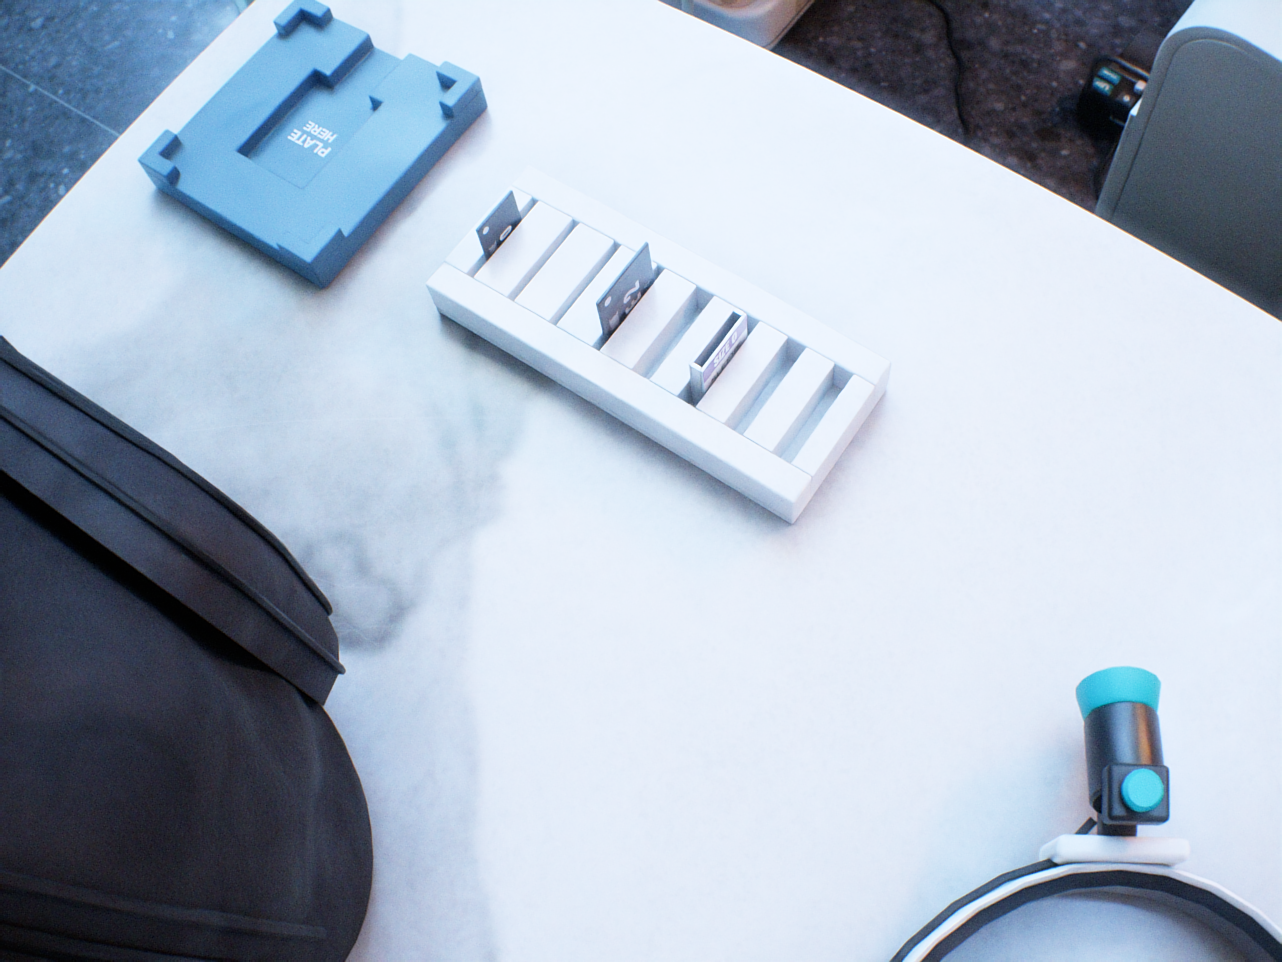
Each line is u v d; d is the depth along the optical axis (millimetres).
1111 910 400
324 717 408
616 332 467
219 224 523
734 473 449
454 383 488
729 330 459
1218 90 665
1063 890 380
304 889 338
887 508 457
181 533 307
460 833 427
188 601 308
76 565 299
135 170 542
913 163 509
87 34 1870
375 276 509
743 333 458
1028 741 423
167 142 520
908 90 1689
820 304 489
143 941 268
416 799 432
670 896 414
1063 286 484
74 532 343
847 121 519
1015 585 443
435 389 488
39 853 242
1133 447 458
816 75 530
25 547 292
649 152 521
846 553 452
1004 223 496
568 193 491
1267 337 470
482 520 467
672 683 440
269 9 572
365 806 420
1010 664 433
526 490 470
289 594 348
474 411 483
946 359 476
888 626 441
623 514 464
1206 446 456
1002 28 1721
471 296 477
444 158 528
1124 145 761
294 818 334
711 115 525
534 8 556
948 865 410
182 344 506
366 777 436
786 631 443
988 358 475
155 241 526
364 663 451
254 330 505
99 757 261
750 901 411
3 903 234
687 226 506
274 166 529
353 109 536
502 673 446
